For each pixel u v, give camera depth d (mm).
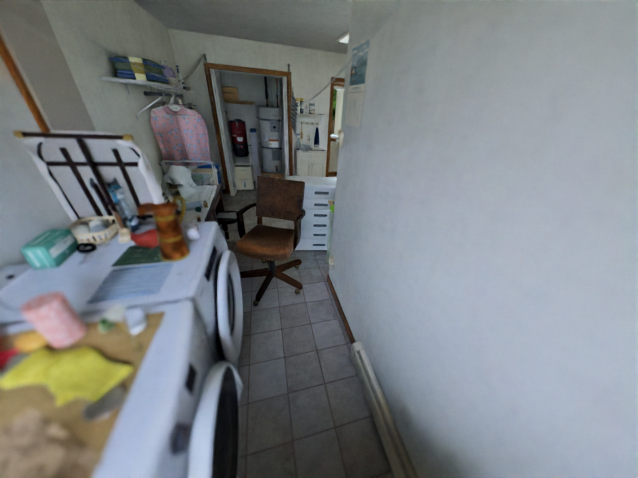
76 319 689
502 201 573
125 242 1177
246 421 1335
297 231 1976
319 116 4221
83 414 539
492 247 609
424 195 854
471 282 682
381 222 1195
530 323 533
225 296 1120
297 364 1646
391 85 1005
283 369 1608
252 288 2276
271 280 2397
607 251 401
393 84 990
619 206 384
